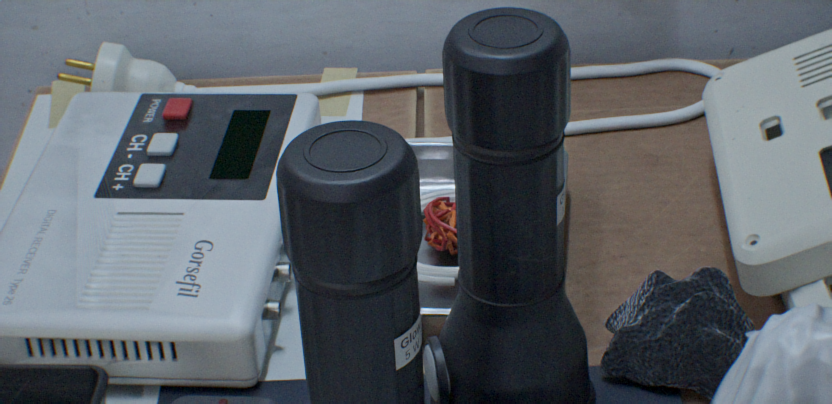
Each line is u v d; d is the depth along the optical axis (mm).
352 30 897
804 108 719
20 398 654
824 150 693
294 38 900
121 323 655
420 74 870
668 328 642
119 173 747
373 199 478
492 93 538
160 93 807
